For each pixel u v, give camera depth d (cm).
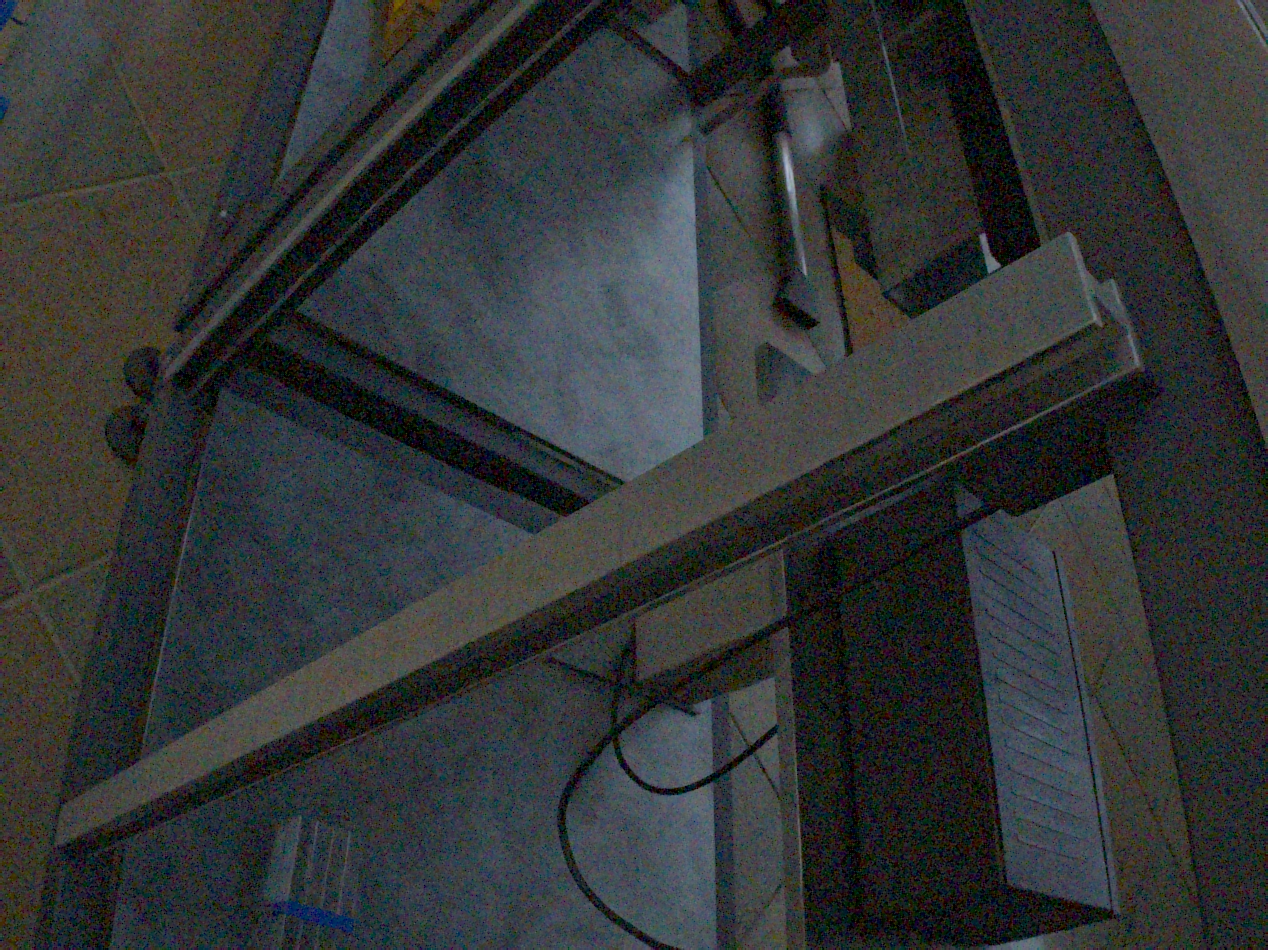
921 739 65.5
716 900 103.1
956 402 26.8
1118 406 27.1
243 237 83.5
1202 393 25.8
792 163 204.4
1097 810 69.4
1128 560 262.7
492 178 121.1
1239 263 25.6
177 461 81.9
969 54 92.4
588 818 95.4
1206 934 20.9
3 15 99.8
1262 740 21.7
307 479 89.0
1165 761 233.6
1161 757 232.7
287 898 71.7
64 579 85.9
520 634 39.4
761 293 183.9
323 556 87.2
